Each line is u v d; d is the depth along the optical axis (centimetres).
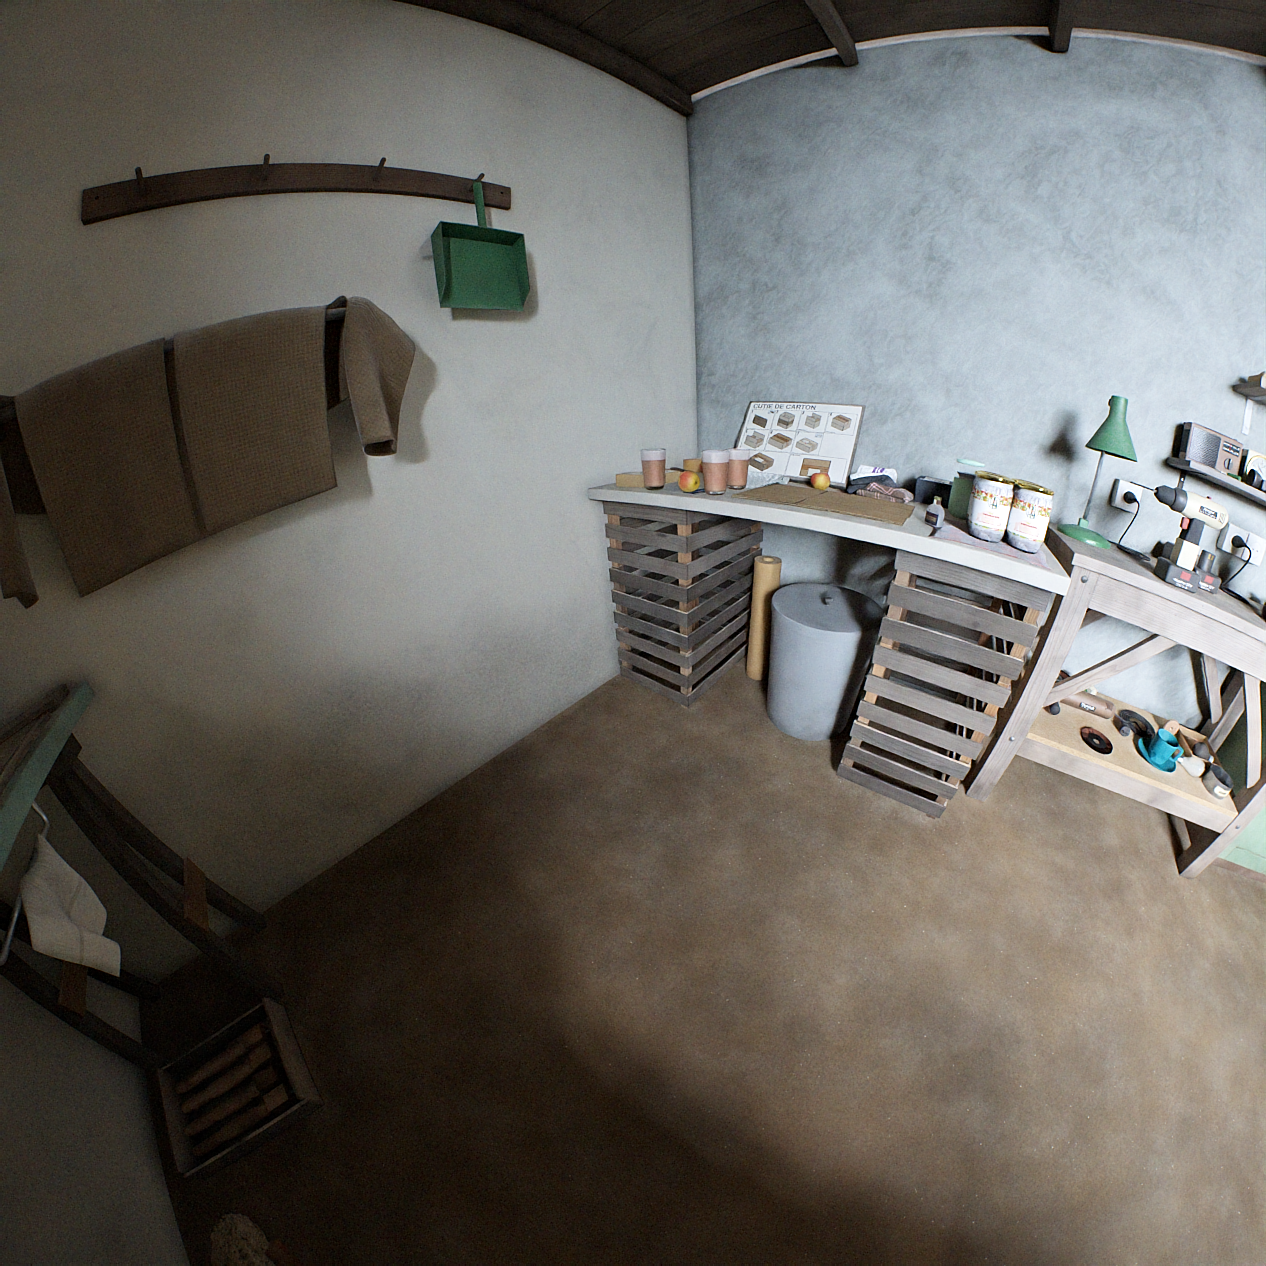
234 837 59.1
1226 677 54.5
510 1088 45.3
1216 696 54.7
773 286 110.3
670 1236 21.8
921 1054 45.3
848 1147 33.0
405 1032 50.9
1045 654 73.0
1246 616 33.5
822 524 80.9
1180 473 52.7
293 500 53.1
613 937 76.3
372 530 77.0
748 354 129.8
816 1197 25.6
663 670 144.1
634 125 72.7
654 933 77.2
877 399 110.2
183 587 44.8
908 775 95.8
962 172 51.6
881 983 61.0
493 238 64.2
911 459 112.3
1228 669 53.6
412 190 46.1
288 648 67.3
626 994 64.8
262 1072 28.7
